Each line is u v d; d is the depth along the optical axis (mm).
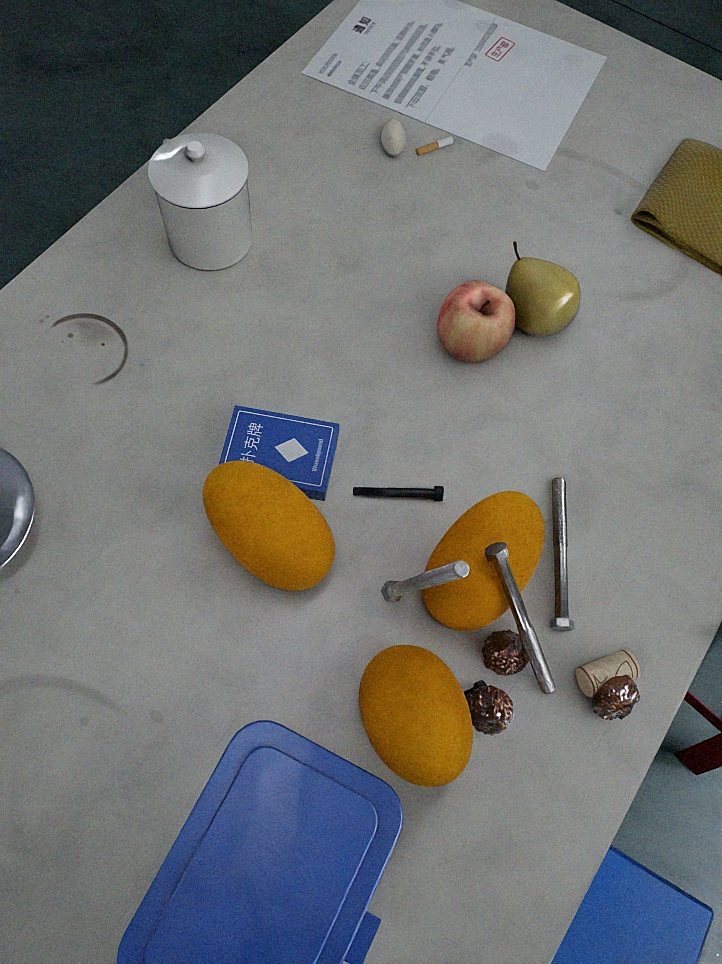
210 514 563
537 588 609
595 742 563
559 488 634
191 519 618
